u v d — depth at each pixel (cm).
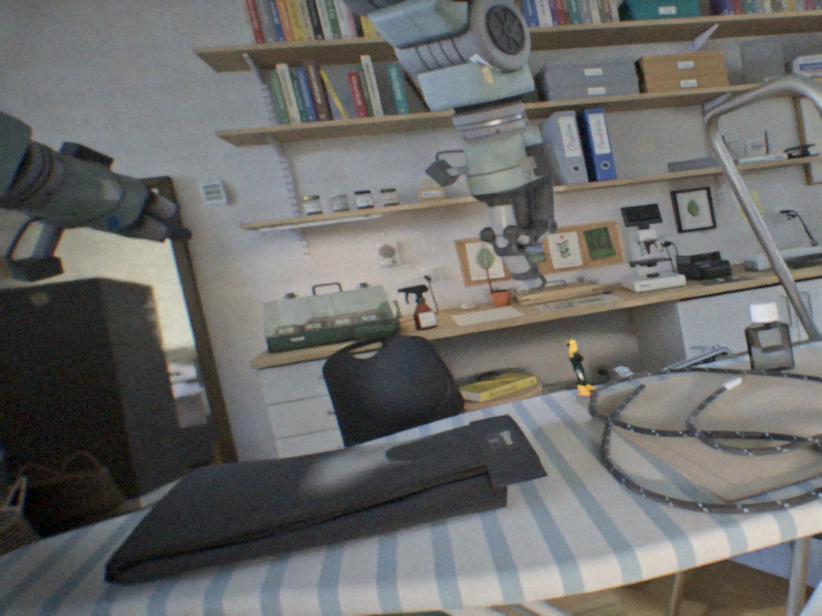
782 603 151.5
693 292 227.2
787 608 89.4
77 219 47.9
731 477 42.8
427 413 185.2
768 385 62.1
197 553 39.3
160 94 236.6
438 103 53.6
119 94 233.5
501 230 56.1
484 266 267.6
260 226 222.5
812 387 59.8
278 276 250.4
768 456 45.4
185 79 238.1
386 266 259.6
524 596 34.6
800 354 72.2
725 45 287.3
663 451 48.8
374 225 257.4
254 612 35.8
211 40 239.3
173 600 36.8
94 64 231.0
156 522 42.4
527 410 64.6
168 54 236.3
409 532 41.1
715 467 44.7
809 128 297.6
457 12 47.9
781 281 122.2
